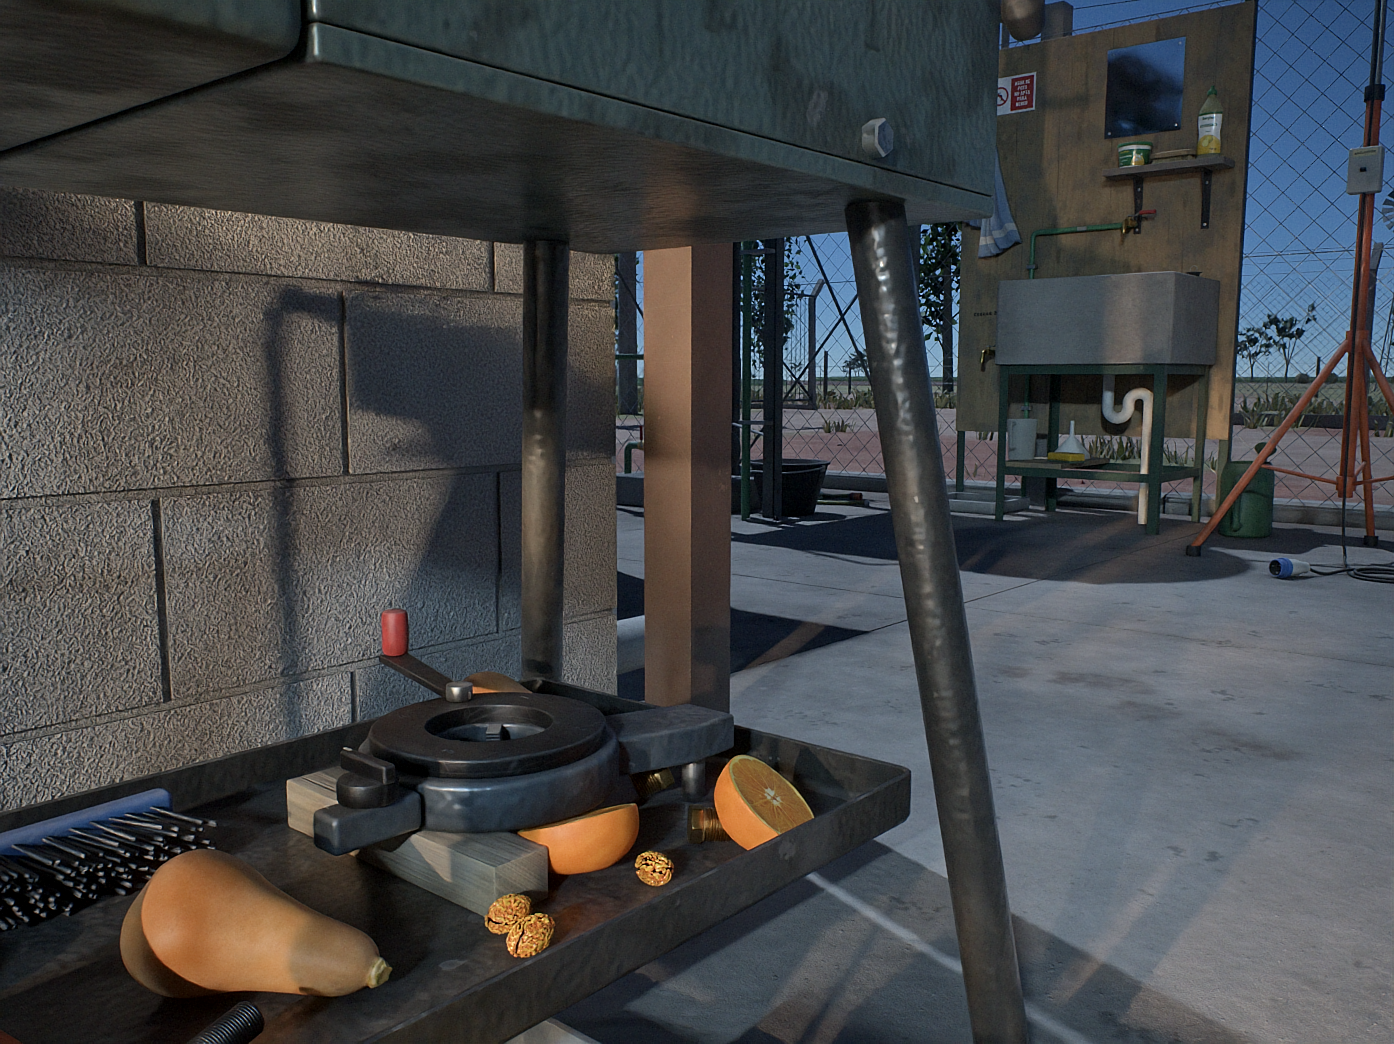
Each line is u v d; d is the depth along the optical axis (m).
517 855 0.638
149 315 1.050
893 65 0.688
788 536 3.816
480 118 0.498
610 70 0.515
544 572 1.010
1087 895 1.161
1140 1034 0.915
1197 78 4.117
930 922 1.103
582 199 0.721
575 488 1.470
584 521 1.486
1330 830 1.331
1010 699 1.874
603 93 0.514
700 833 0.726
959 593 0.763
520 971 0.519
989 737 1.674
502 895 0.628
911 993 0.975
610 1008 0.951
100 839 0.658
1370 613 2.574
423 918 0.632
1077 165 4.423
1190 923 1.102
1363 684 1.972
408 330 1.261
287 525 1.172
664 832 0.753
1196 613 2.570
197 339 1.085
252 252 1.119
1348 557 3.391
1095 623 2.461
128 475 1.048
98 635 1.039
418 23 0.438
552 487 0.990
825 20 0.633
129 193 0.702
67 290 0.996
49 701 1.012
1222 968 1.018
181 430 1.081
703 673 1.504
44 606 1.003
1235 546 3.611
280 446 1.158
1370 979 1.000
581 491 1.478
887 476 0.764
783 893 1.164
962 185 0.763
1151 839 1.304
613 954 0.565
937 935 1.077
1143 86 4.235
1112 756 1.591
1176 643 2.276
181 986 0.529
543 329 0.949
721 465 1.497
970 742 0.766
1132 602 2.695
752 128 0.593
